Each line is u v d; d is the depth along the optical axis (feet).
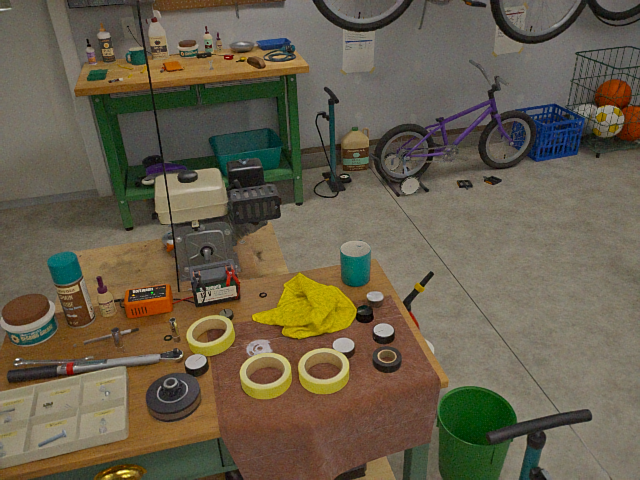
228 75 9.867
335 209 11.489
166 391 3.744
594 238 10.248
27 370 4.040
